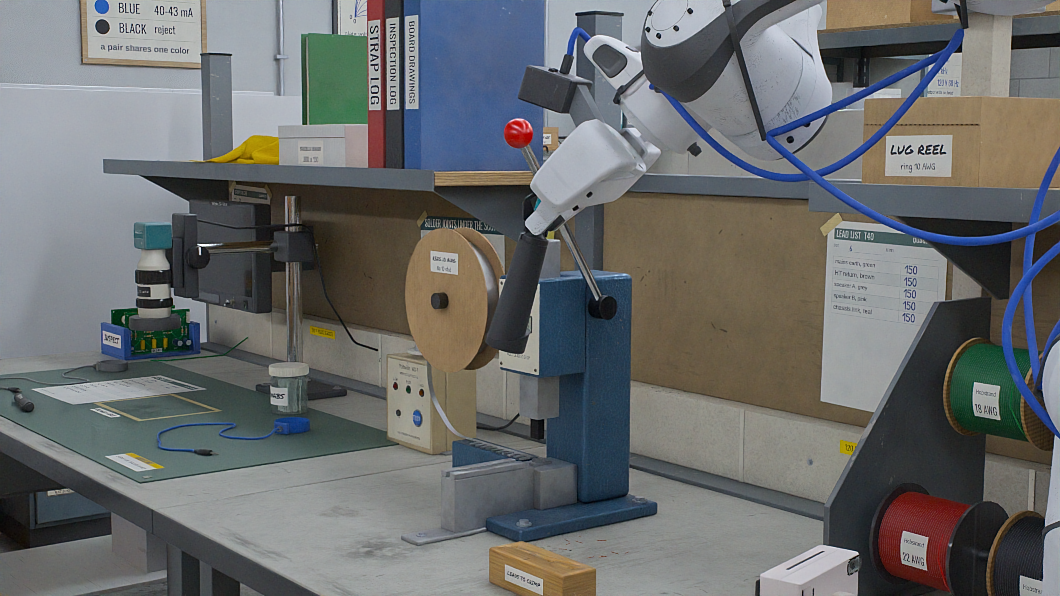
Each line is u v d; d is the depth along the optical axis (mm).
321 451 2294
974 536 1444
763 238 2079
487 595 1577
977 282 1704
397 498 2005
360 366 2955
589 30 2328
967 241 1043
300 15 5852
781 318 2061
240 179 2770
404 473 2157
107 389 2853
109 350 3319
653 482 2109
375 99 2380
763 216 2077
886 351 1912
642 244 2290
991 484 1754
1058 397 915
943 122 1523
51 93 3436
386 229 2909
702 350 2195
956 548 1427
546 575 1534
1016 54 8839
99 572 3839
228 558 1755
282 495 2019
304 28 5869
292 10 5827
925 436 1596
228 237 3035
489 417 2577
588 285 1848
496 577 1609
